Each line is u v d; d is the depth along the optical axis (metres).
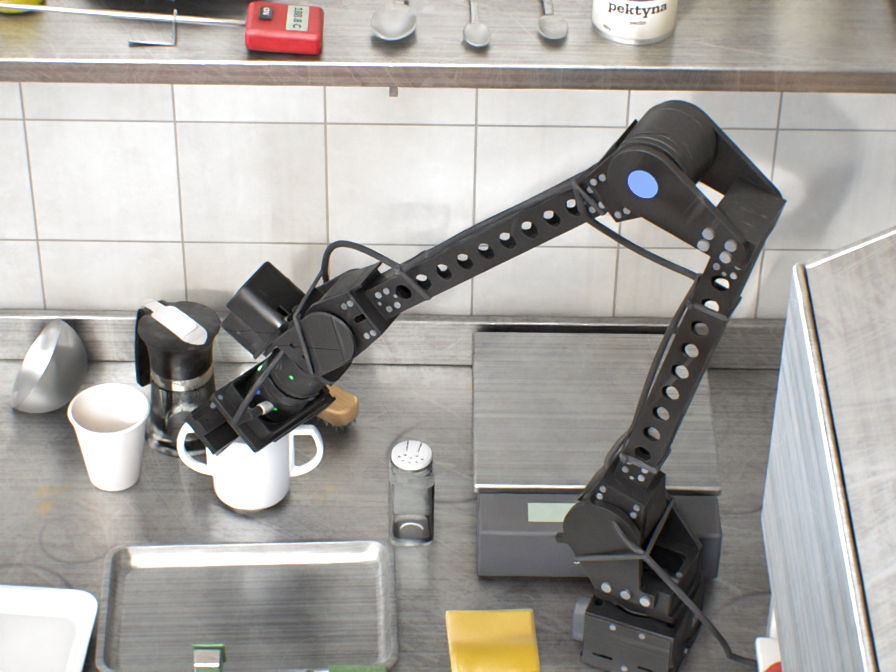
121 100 2.434
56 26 2.115
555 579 2.371
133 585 2.354
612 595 2.246
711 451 2.407
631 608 2.244
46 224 2.530
